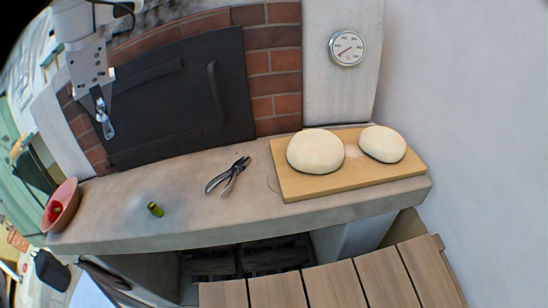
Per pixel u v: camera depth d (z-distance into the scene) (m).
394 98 0.534
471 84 0.254
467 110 0.288
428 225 0.484
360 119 0.579
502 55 0.153
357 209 0.414
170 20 0.264
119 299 0.455
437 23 0.262
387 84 0.547
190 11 0.265
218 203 0.394
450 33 0.244
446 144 0.376
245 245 1.135
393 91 0.528
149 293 0.731
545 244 0.131
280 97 0.474
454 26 0.224
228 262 1.040
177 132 0.456
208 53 0.338
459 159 0.344
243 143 0.533
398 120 0.545
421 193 0.433
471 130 0.292
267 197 0.403
